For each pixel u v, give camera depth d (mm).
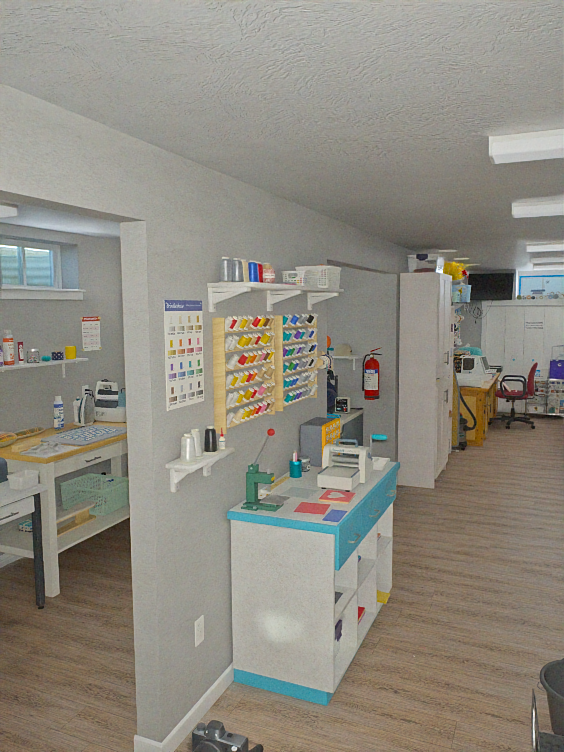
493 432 8753
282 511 2837
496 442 8110
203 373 2623
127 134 2104
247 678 2926
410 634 3375
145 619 2398
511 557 4398
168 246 2355
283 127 2036
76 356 4920
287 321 3325
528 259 7906
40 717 2710
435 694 2851
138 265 2248
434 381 5971
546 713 2713
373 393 5956
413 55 1460
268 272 2778
